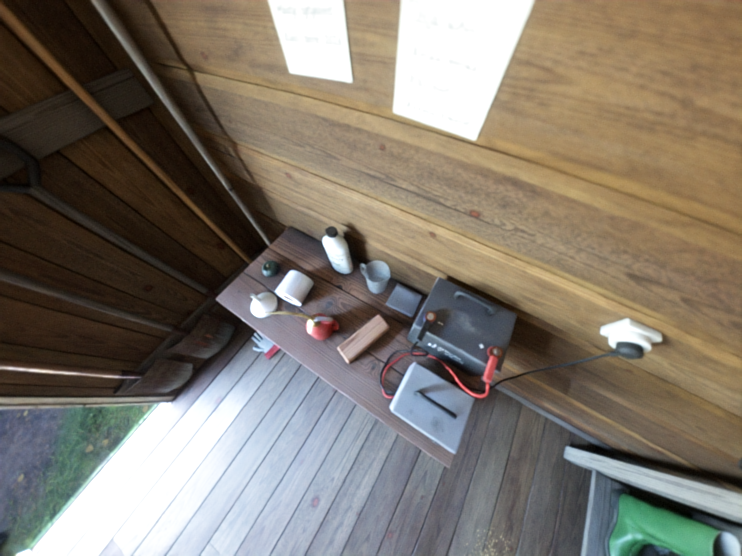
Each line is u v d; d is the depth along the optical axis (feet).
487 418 4.082
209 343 4.201
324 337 2.338
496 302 2.061
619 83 0.681
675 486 2.219
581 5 0.604
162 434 3.983
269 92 1.531
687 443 2.140
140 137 2.311
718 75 0.560
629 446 3.030
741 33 0.492
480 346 1.752
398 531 3.317
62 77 1.587
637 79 0.653
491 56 0.794
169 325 3.352
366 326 2.317
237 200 2.739
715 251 0.868
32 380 2.334
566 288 1.475
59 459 3.735
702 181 0.739
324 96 1.329
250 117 1.827
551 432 3.940
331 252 2.444
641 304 1.252
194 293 3.736
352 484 3.624
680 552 2.124
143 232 2.726
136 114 2.202
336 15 0.940
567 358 2.124
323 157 1.749
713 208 0.774
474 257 1.724
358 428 4.037
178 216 3.003
